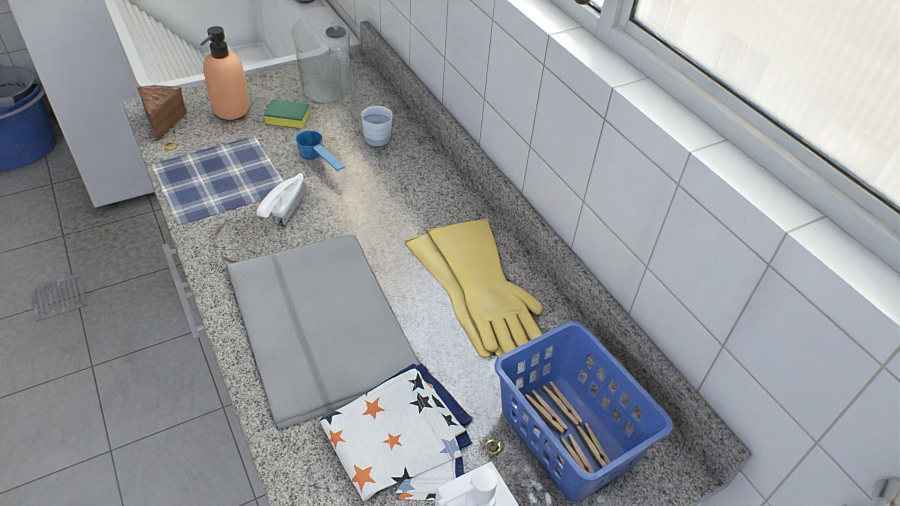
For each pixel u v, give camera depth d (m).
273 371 1.003
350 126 1.438
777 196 0.772
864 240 0.719
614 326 1.043
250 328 1.054
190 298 2.223
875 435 0.711
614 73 0.934
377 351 1.039
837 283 0.695
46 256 2.314
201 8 2.017
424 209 1.273
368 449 0.915
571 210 1.090
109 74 2.151
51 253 2.325
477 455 0.937
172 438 1.882
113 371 2.019
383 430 0.937
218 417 1.934
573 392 1.010
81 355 2.051
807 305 0.737
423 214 1.264
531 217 1.170
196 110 1.448
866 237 0.716
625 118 0.906
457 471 0.915
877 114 9.885
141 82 1.526
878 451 0.714
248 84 1.525
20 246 2.339
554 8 1.056
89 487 1.776
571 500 0.894
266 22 2.061
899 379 0.666
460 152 1.336
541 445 0.892
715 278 0.849
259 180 1.303
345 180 1.318
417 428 0.942
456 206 1.284
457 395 1.001
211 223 1.218
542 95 1.063
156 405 1.949
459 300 1.122
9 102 2.430
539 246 1.173
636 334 1.007
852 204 0.725
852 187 0.722
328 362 1.022
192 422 1.919
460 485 0.777
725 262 0.825
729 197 0.788
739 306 0.827
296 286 1.120
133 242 2.380
